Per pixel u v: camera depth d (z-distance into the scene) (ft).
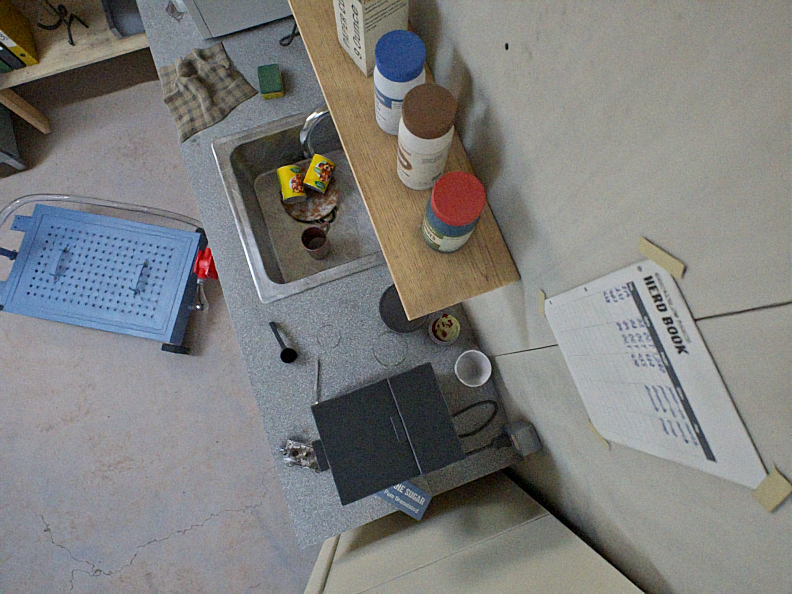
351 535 3.939
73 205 6.984
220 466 6.251
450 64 2.145
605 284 1.479
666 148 1.036
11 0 6.505
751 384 1.036
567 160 1.454
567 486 2.679
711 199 0.965
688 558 1.591
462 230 1.893
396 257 2.216
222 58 4.146
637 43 1.012
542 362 2.349
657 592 1.950
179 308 6.097
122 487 6.171
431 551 2.998
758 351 0.984
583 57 1.205
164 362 6.525
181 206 7.015
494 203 2.221
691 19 0.865
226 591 5.937
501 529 2.933
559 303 1.876
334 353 3.642
